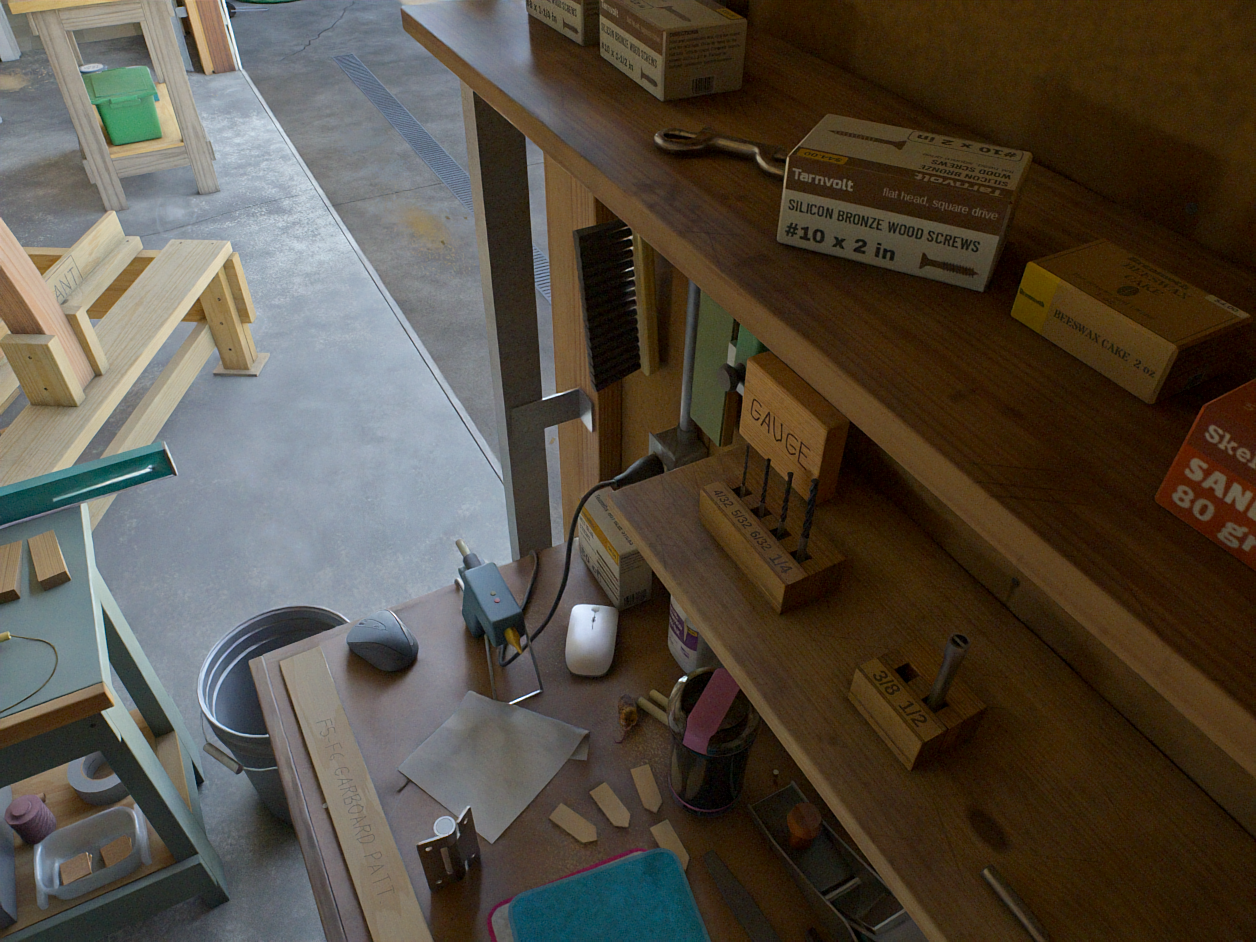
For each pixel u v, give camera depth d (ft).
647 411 3.847
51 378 6.973
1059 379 1.231
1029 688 2.067
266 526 8.223
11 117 15.465
